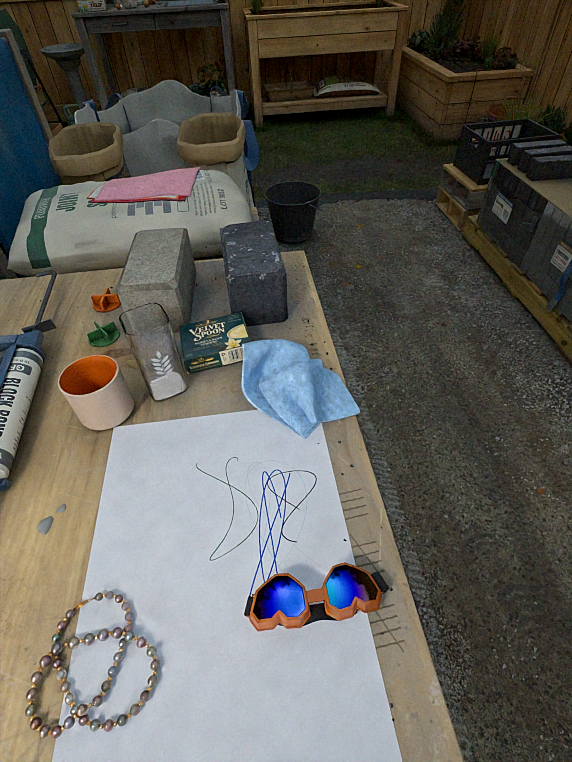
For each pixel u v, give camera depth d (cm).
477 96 328.2
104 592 45.6
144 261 73.0
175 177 114.1
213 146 126.0
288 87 396.6
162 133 164.4
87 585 46.2
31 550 49.1
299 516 50.8
